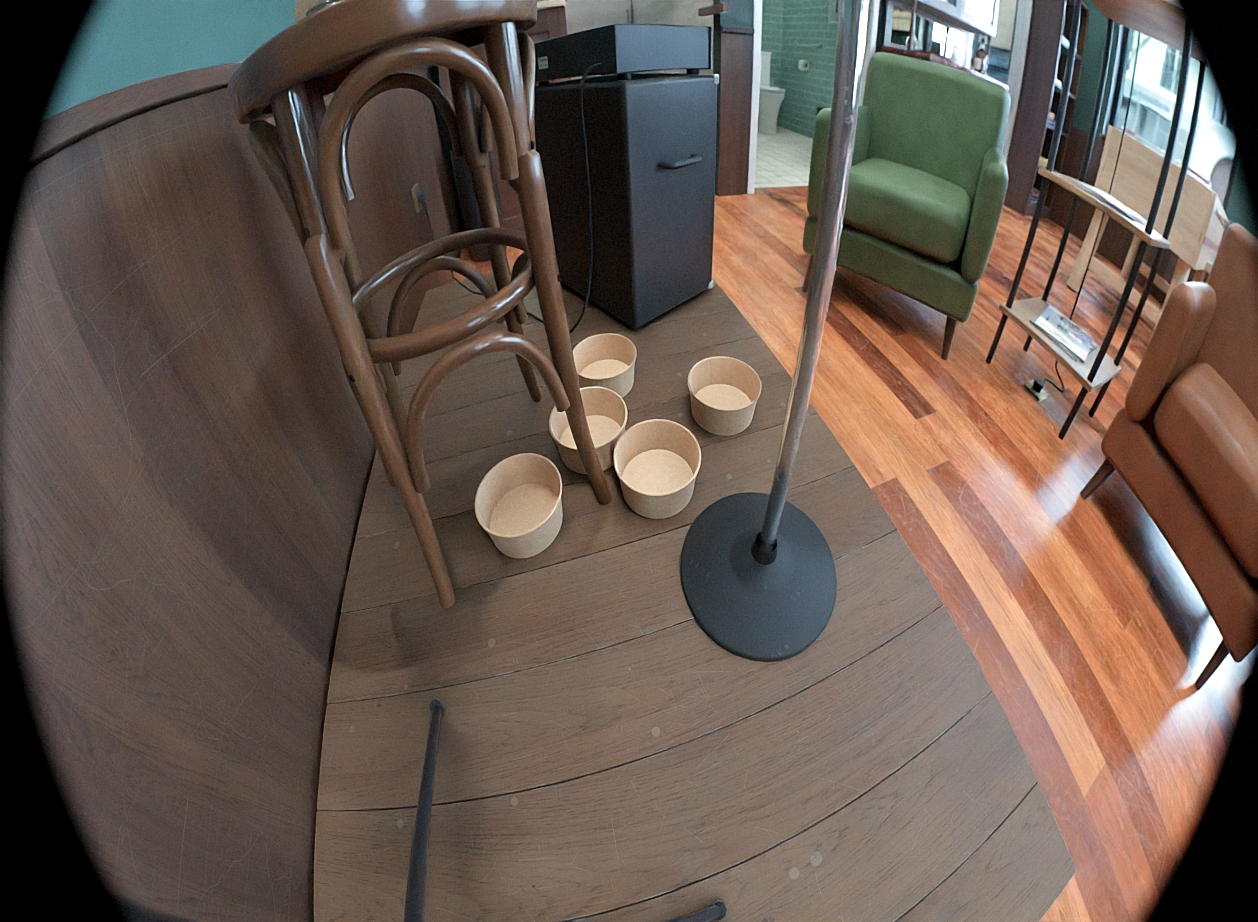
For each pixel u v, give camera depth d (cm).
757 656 50.3
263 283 48.1
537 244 44.8
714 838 37.3
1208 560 36.0
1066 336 94.1
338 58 22.2
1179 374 52.3
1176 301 42.3
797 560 57.4
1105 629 54.8
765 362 93.3
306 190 28.1
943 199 105.7
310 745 41.5
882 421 104.7
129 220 21.5
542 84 94.7
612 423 81.5
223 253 38.6
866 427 103.6
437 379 42.2
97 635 15.0
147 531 23.6
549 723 46.9
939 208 102.7
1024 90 227.6
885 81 133.4
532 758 44.1
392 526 68.1
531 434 82.0
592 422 82.0
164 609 24.0
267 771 32.1
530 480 72.3
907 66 124.6
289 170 26.8
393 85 47.1
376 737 44.4
